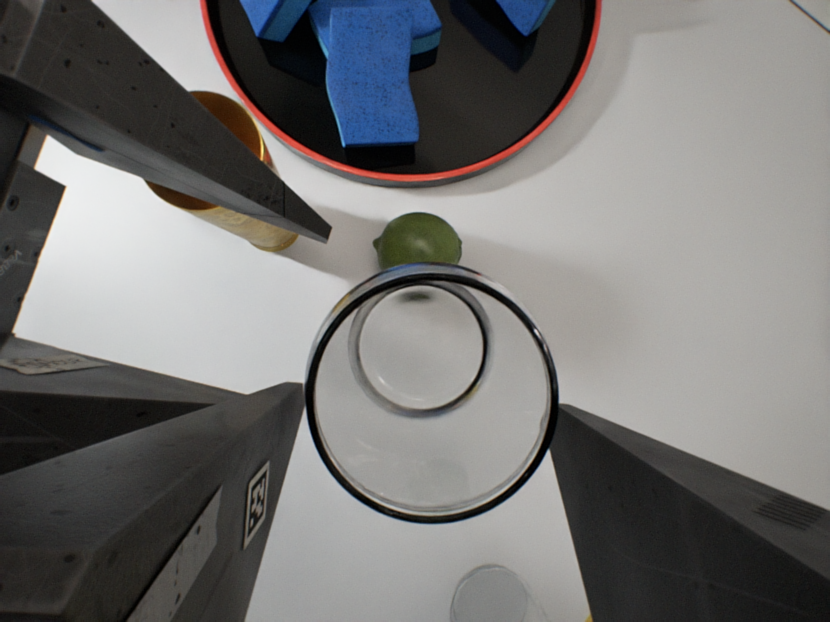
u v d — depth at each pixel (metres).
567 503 0.116
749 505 0.066
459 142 0.396
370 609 0.371
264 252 0.384
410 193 0.394
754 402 0.401
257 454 0.090
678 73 0.416
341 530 0.374
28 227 0.137
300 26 0.394
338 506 0.375
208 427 0.081
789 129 0.419
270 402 0.103
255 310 0.381
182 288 0.378
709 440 0.397
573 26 0.409
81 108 0.096
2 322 0.139
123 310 0.374
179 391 0.137
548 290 0.396
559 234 0.400
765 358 0.404
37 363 0.119
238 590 0.086
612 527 0.092
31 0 0.087
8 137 0.119
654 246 0.405
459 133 0.396
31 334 0.369
